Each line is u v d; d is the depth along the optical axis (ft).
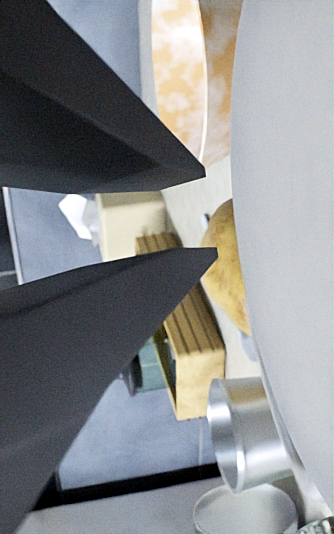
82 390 0.182
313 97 0.540
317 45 0.516
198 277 0.281
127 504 4.440
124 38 3.016
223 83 1.199
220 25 1.176
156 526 4.281
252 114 0.702
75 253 3.574
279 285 0.691
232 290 1.144
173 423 4.454
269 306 0.735
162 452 4.589
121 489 4.710
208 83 1.175
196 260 0.282
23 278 3.583
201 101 1.605
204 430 4.563
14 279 3.573
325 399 0.604
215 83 1.186
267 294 0.736
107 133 0.223
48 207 3.392
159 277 0.243
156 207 2.915
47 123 0.210
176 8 1.527
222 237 1.191
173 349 2.259
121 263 0.248
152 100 2.886
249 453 1.172
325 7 0.492
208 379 2.212
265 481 1.224
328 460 0.619
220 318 2.190
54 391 0.169
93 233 3.131
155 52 1.615
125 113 0.237
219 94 1.202
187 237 2.542
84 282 0.201
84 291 0.192
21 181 0.277
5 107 0.195
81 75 0.209
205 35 1.152
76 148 0.237
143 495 4.505
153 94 2.843
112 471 4.581
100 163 0.257
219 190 1.985
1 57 0.168
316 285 0.591
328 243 0.552
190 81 1.613
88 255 3.599
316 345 0.609
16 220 3.389
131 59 3.078
